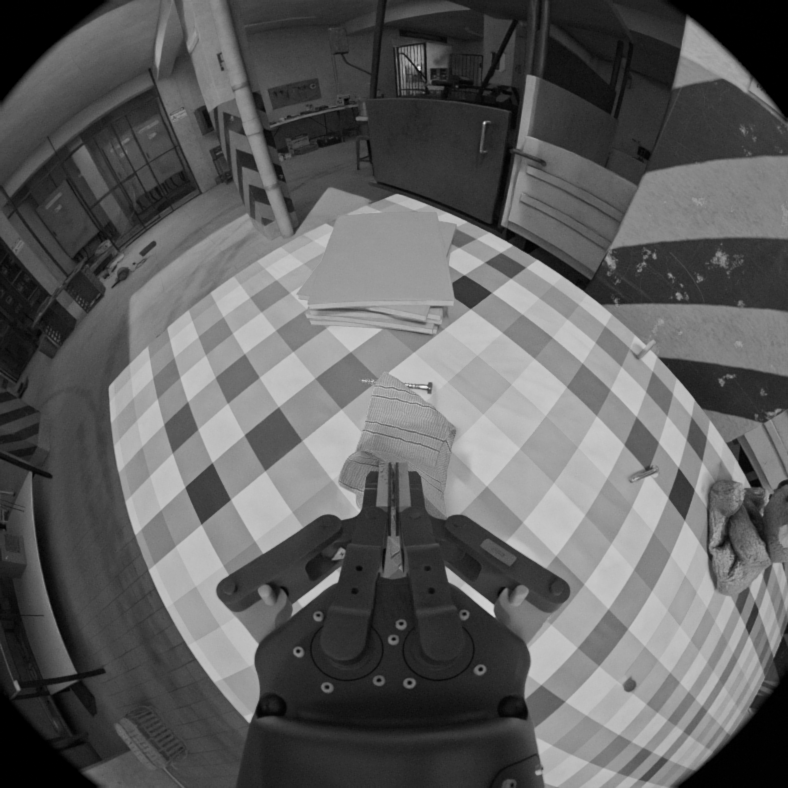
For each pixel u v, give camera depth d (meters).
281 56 1.831
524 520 0.230
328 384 0.312
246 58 0.586
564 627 0.170
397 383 0.282
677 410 0.257
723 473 0.197
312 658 0.051
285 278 0.410
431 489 0.205
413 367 0.314
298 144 3.322
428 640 0.052
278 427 0.292
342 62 2.423
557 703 0.122
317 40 1.795
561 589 0.064
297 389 0.312
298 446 0.280
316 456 0.274
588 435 0.260
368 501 0.122
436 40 2.446
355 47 2.195
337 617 0.058
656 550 0.184
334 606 0.063
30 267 1.334
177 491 0.260
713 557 0.140
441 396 0.296
